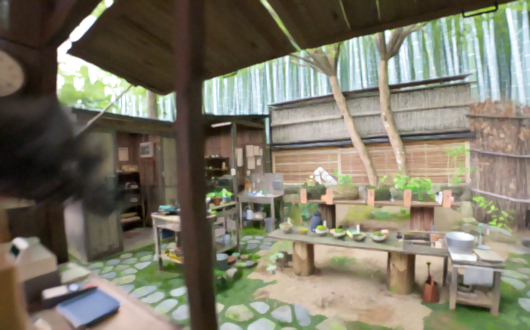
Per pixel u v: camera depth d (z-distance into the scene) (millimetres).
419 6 717
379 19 800
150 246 3594
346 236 2386
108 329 578
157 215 2652
